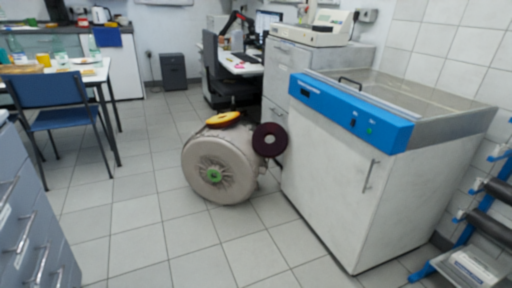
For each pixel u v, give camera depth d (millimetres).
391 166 992
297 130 1551
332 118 1207
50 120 1864
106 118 1944
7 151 793
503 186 1031
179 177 2070
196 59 4141
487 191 1074
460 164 1214
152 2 3541
